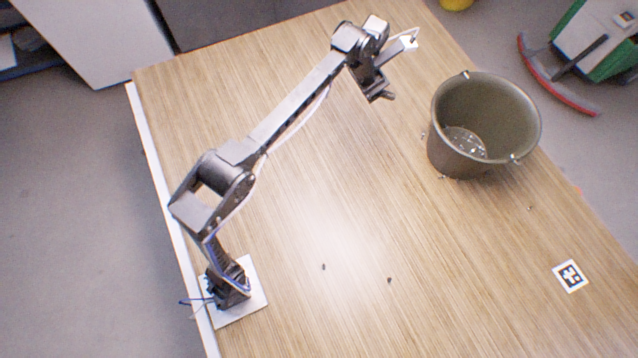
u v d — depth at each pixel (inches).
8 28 89.45
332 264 41.34
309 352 37.52
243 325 38.51
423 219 43.75
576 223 43.81
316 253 41.84
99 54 78.91
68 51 75.35
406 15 58.06
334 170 46.33
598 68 81.06
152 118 49.22
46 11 66.87
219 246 27.02
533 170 46.74
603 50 76.98
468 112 46.43
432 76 52.94
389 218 43.74
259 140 23.25
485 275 41.06
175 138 47.96
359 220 43.58
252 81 52.09
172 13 80.61
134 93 51.05
